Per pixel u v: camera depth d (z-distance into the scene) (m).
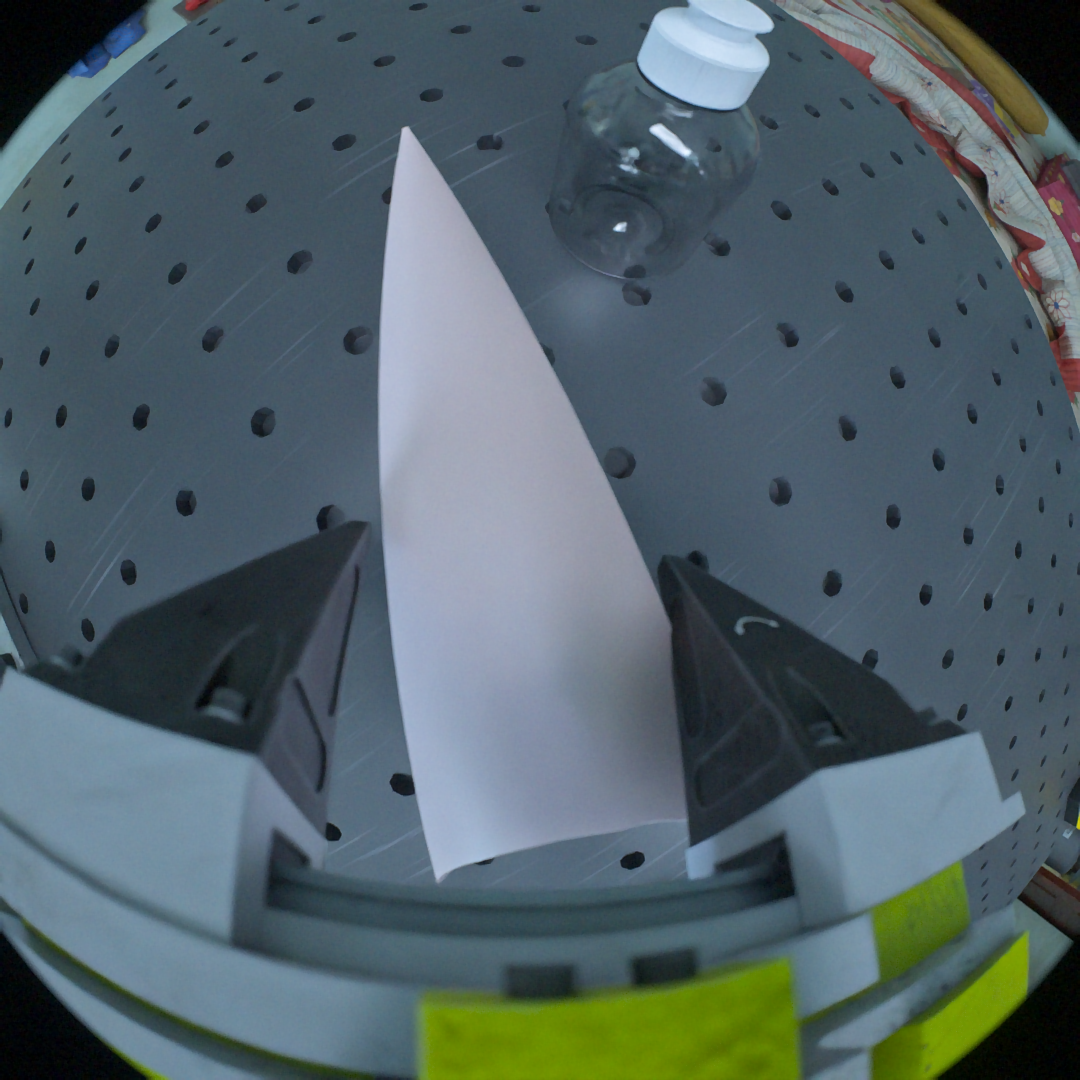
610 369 0.190
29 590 0.170
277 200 0.171
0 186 0.304
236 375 0.177
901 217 0.197
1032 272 0.440
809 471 0.200
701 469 0.196
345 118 0.170
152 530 0.177
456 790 0.094
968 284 0.204
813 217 0.193
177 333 0.172
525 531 0.093
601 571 0.095
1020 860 0.263
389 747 0.193
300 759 0.059
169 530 0.178
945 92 0.327
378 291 0.180
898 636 0.211
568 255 0.185
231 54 0.153
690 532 0.197
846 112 0.190
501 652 0.091
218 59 0.152
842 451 0.201
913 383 0.203
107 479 0.173
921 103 0.349
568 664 0.090
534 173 0.181
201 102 0.157
